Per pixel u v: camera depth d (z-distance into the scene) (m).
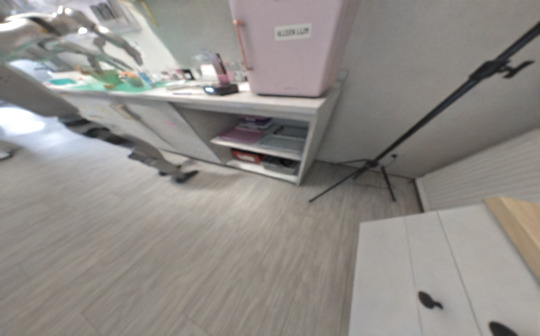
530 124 0.569
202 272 0.668
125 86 0.817
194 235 0.809
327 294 0.591
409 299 0.317
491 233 0.241
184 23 0.679
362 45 0.533
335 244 0.741
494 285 0.212
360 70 0.604
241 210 0.926
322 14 0.273
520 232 0.202
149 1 0.648
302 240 0.764
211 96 0.527
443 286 0.269
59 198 1.073
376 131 0.844
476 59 0.468
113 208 0.980
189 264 0.696
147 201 1.016
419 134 0.768
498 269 0.215
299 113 0.445
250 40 0.355
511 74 0.285
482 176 0.579
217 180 1.159
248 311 0.561
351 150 1.065
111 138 0.662
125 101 0.760
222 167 1.291
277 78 0.418
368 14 0.463
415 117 0.697
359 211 0.886
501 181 0.513
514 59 0.442
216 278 0.648
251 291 0.608
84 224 0.892
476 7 0.387
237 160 1.215
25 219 0.938
